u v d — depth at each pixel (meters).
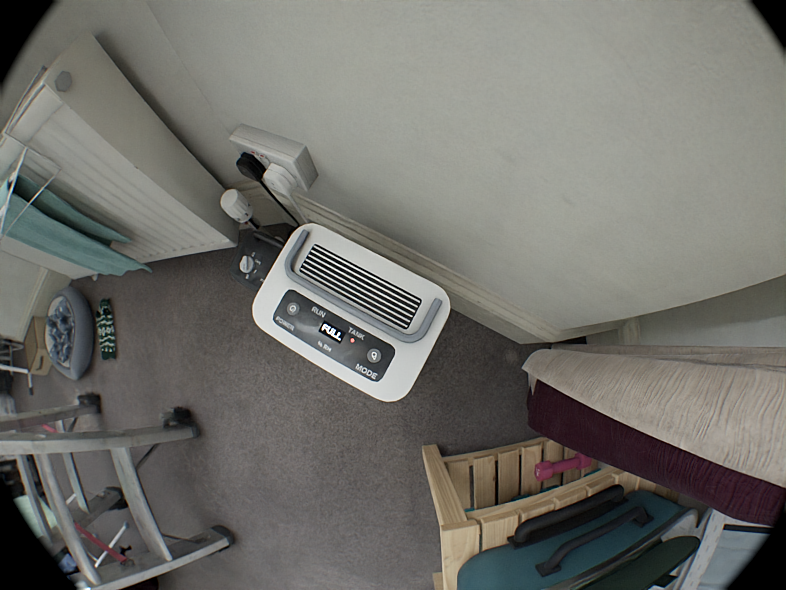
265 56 0.220
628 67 0.095
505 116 0.188
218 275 0.788
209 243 0.607
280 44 0.198
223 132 0.442
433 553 0.618
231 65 0.247
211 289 0.779
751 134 0.057
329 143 0.348
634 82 0.100
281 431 0.700
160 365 0.721
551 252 0.326
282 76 0.246
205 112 0.377
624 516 0.194
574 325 0.492
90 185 0.264
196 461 0.659
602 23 0.081
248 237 0.582
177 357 0.730
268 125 0.365
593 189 0.201
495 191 0.282
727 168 0.089
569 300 0.413
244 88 0.289
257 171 0.424
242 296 0.776
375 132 0.286
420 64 0.177
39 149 0.130
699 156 0.103
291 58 0.215
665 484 0.162
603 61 0.103
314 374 0.737
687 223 0.153
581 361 0.389
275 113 0.326
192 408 0.698
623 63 0.095
